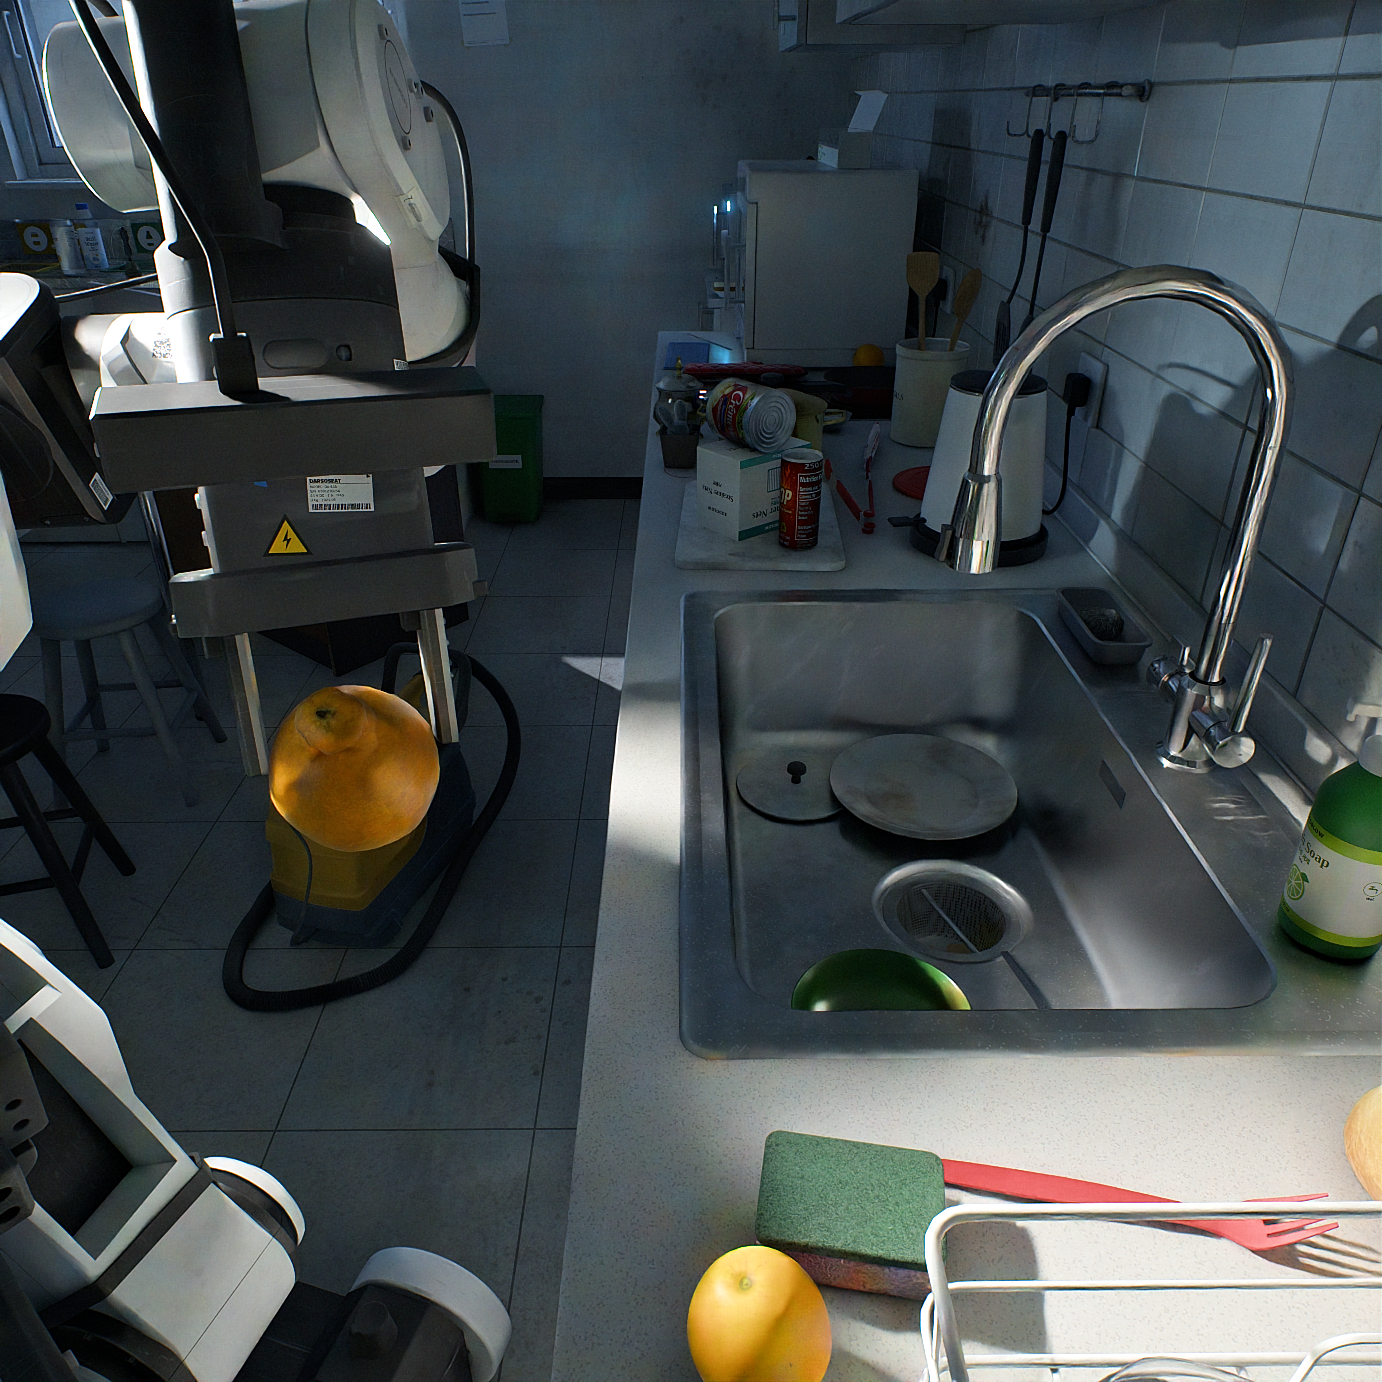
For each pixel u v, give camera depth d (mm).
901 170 2143
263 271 378
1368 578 854
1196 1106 628
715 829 864
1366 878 692
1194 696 909
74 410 715
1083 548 1407
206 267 378
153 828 2299
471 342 595
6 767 1763
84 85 376
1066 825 1100
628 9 3394
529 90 3503
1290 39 960
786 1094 636
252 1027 1804
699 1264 543
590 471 4139
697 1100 632
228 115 350
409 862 1997
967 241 2053
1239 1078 645
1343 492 886
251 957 1951
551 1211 1503
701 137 3573
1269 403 794
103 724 2530
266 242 366
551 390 3985
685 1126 616
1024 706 1240
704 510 1439
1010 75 1778
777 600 1258
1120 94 1236
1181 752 935
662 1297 528
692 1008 691
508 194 3656
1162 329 1220
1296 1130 613
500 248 3740
